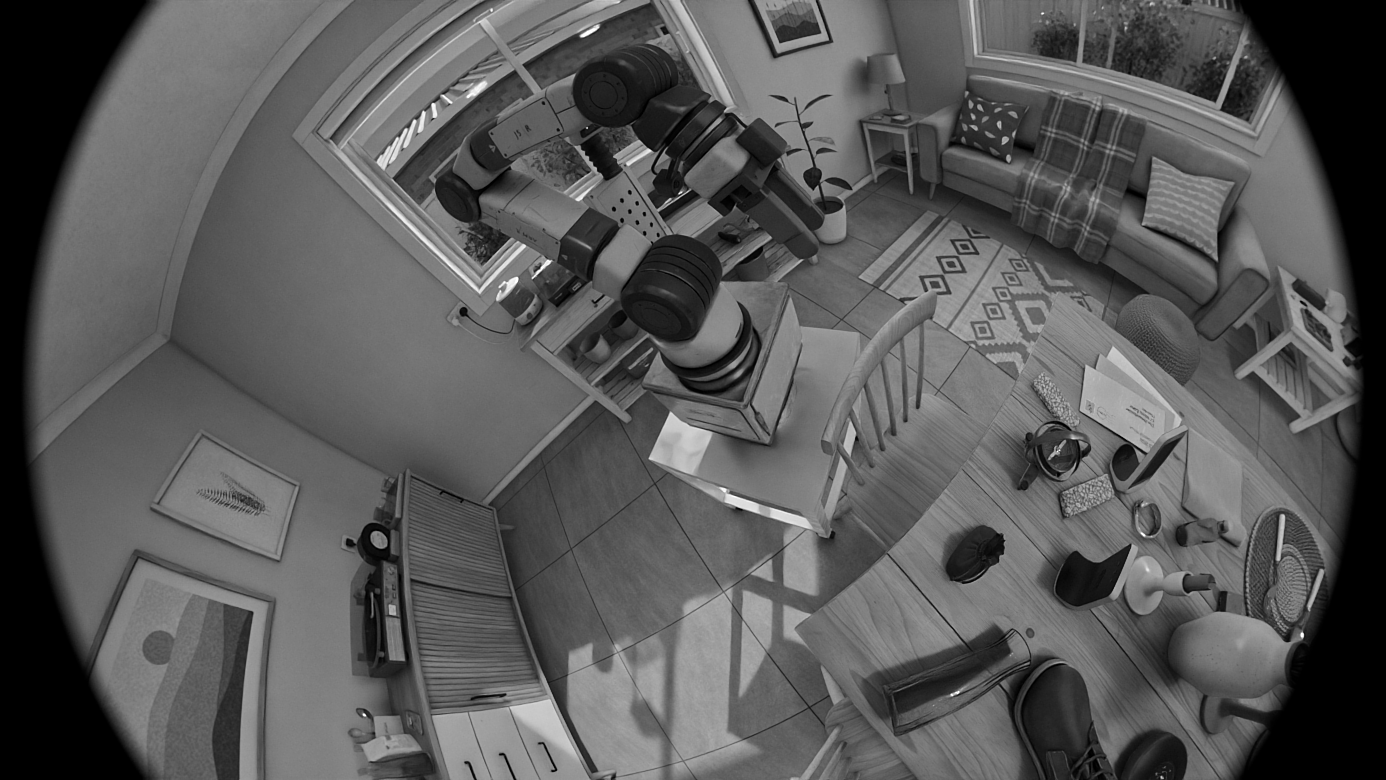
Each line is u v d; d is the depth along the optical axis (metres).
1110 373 0.262
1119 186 0.466
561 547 1.540
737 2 0.805
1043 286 0.981
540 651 1.244
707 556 1.225
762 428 0.562
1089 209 0.602
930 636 0.287
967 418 0.647
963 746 0.158
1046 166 0.796
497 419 1.681
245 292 0.447
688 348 0.465
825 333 0.756
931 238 1.464
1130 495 0.179
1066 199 0.693
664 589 1.217
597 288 0.446
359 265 0.813
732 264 1.490
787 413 0.680
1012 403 0.377
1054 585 0.212
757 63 1.095
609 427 1.811
